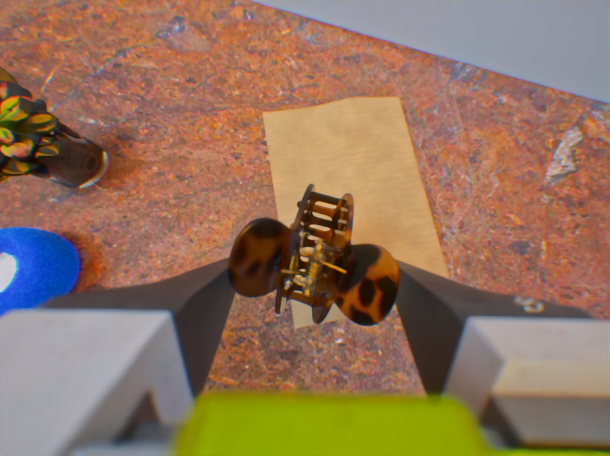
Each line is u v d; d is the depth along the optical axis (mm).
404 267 98
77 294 64
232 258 92
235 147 225
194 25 250
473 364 54
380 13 235
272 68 244
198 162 220
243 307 197
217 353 189
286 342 193
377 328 199
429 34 241
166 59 240
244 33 251
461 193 228
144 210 208
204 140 224
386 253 96
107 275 196
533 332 52
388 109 236
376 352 195
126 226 205
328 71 247
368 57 254
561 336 51
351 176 217
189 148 222
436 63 257
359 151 221
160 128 224
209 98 234
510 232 223
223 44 247
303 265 143
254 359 189
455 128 242
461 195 228
